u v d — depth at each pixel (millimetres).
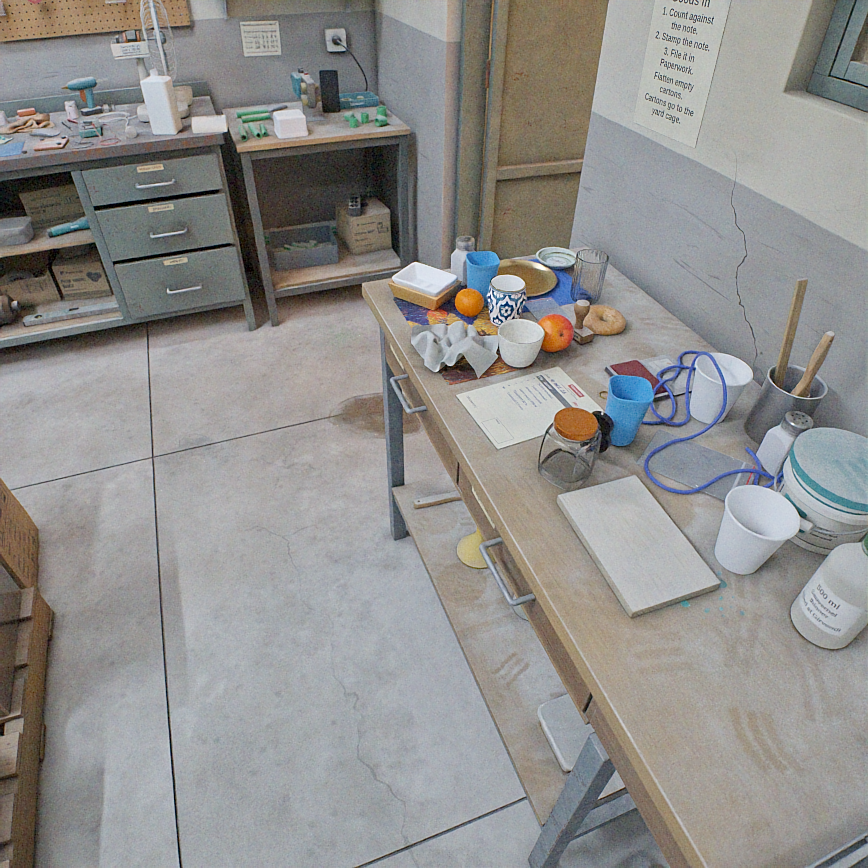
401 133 2424
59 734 1436
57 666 1565
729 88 1018
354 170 3045
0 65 2270
